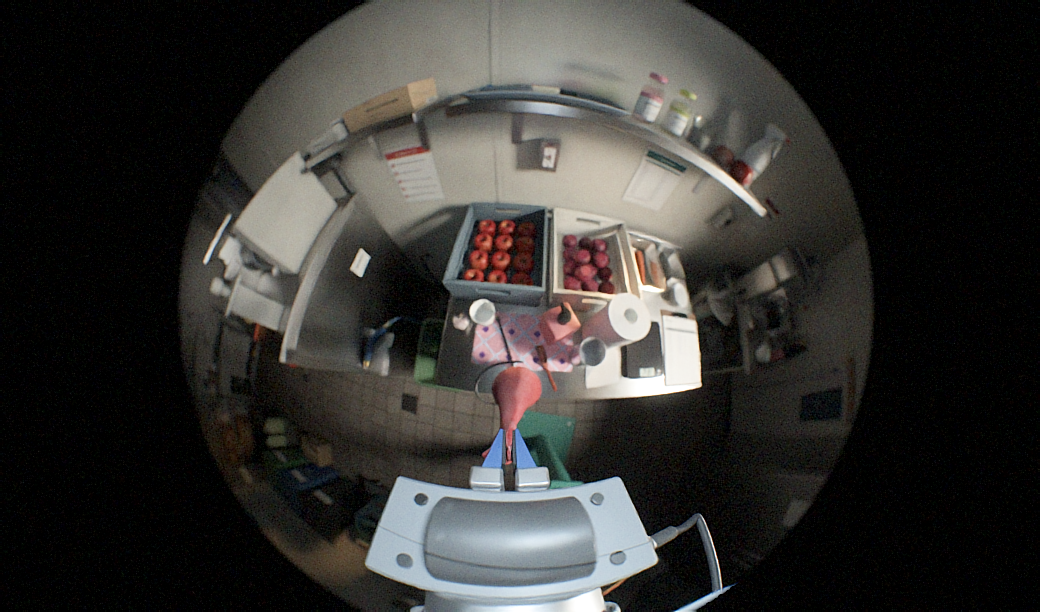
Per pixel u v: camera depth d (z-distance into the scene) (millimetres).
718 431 1156
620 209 662
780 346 620
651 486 1004
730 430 1055
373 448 1023
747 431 822
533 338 584
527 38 133
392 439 1091
